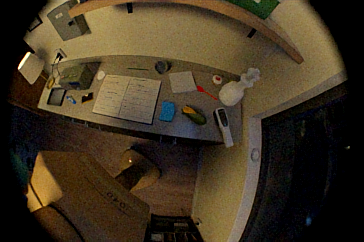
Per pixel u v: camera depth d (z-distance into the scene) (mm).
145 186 1056
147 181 1073
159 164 1379
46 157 131
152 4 297
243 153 626
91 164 320
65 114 521
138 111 588
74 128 1293
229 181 693
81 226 97
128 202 291
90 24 329
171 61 660
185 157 1444
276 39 183
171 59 644
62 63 558
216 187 847
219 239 482
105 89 592
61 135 1211
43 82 561
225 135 572
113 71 642
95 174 290
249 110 634
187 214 1232
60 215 81
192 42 508
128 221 199
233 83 568
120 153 1340
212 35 440
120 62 665
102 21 337
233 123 659
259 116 579
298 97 284
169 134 594
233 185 631
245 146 621
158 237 713
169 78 654
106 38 460
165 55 627
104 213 167
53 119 1229
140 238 158
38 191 83
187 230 988
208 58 607
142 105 599
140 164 1110
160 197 1264
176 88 643
